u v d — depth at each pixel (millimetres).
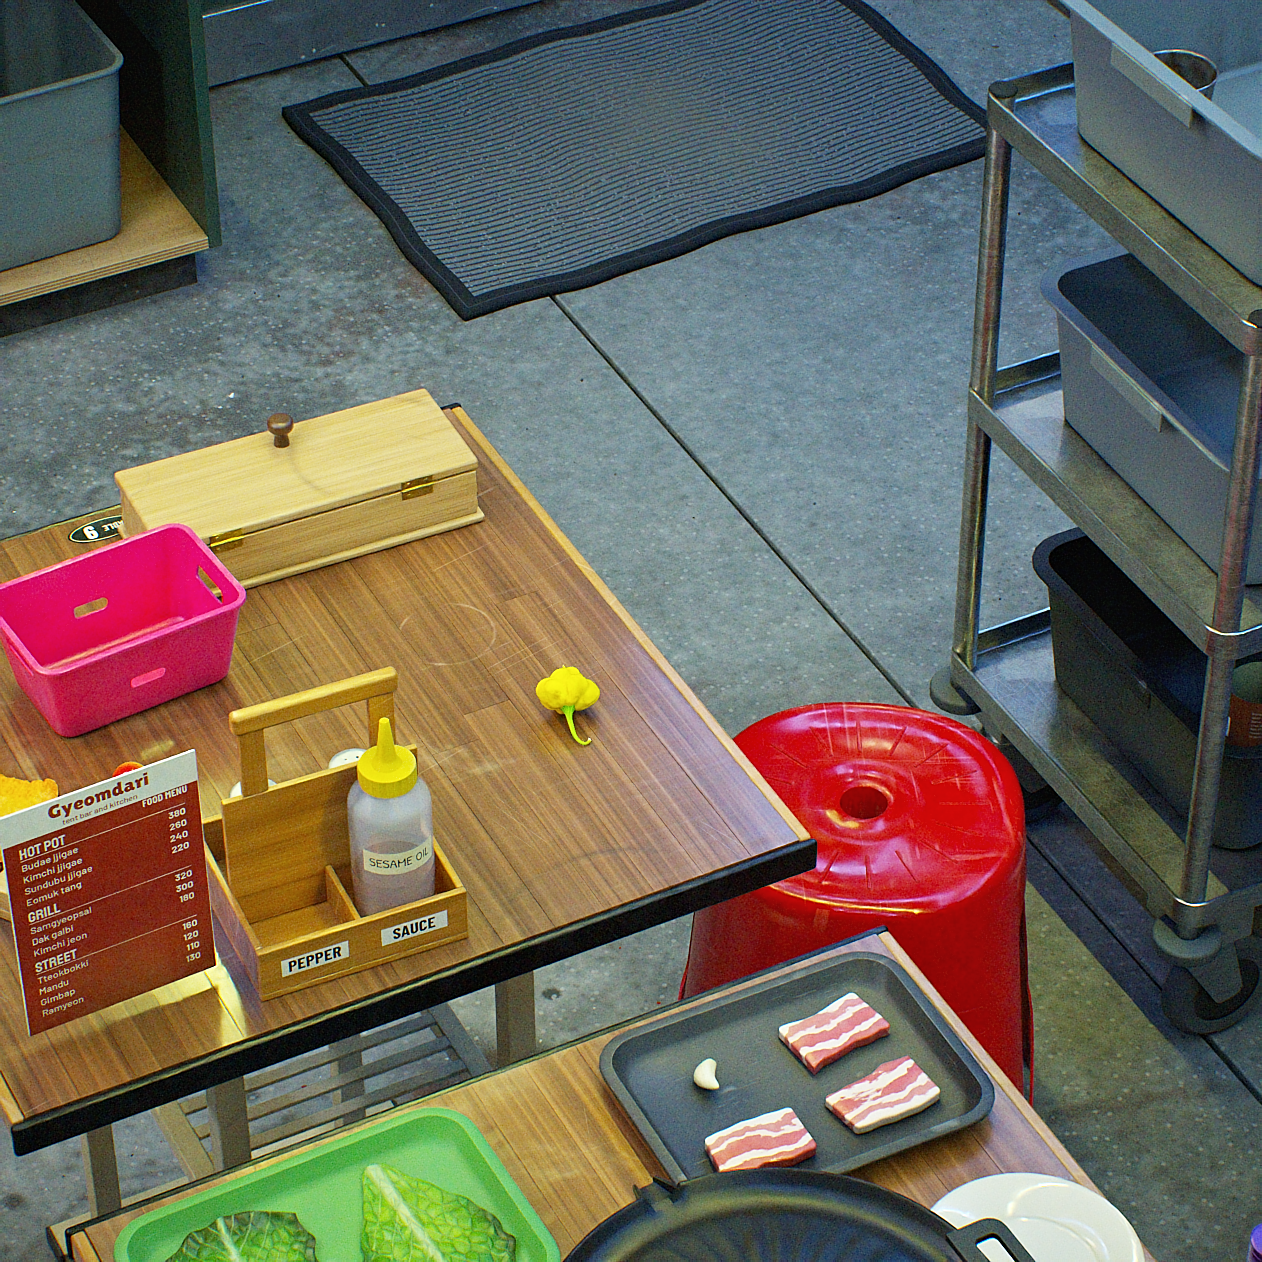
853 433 4528
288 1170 2584
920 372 4627
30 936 2640
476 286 4756
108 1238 2560
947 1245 2389
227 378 4619
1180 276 3207
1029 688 3824
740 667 4187
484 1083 2673
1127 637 3876
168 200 4751
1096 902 3891
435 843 2798
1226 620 3328
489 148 5016
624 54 5207
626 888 2830
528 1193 2592
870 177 4952
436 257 4804
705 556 4342
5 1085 2673
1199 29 3436
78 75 4684
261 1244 2549
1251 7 3454
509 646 3053
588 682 2970
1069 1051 3724
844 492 4437
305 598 3101
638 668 3031
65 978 2680
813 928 3233
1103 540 3470
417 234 4847
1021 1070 3383
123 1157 3616
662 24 5268
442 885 2797
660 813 2895
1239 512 3252
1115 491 3536
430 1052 3170
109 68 4519
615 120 5071
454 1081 3693
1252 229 3179
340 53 5228
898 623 4246
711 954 3313
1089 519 3483
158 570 3048
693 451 4503
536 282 4760
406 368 4635
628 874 2842
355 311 4731
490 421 4548
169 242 4677
